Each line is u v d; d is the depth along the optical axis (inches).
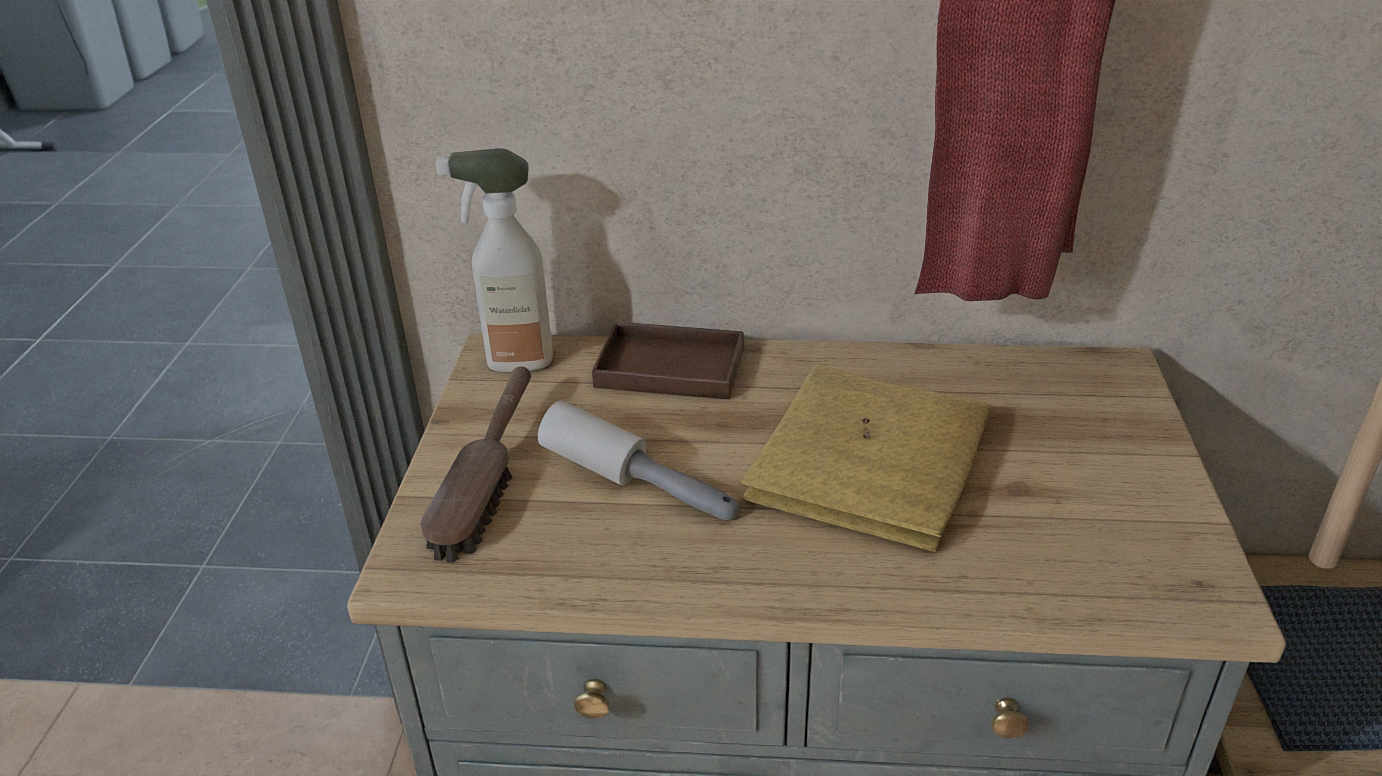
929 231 46.86
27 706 76.89
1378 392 40.57
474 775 46.63
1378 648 54.73
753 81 47.87
